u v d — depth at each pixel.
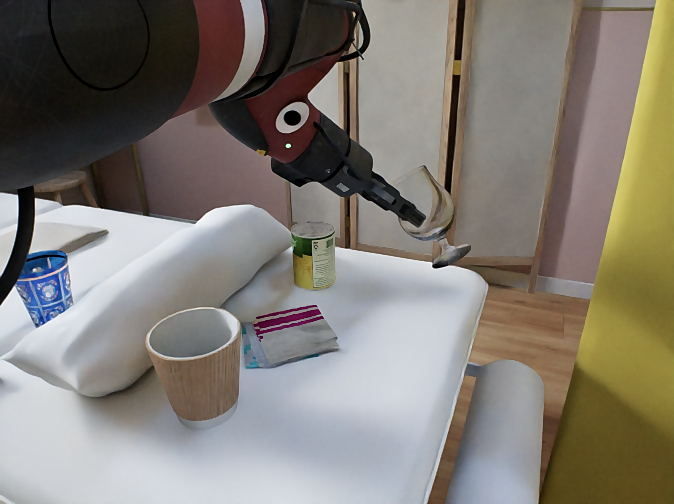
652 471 0.748
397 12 1.660
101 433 0.522
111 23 0.144
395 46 1.709
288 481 0.465
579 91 1.693
